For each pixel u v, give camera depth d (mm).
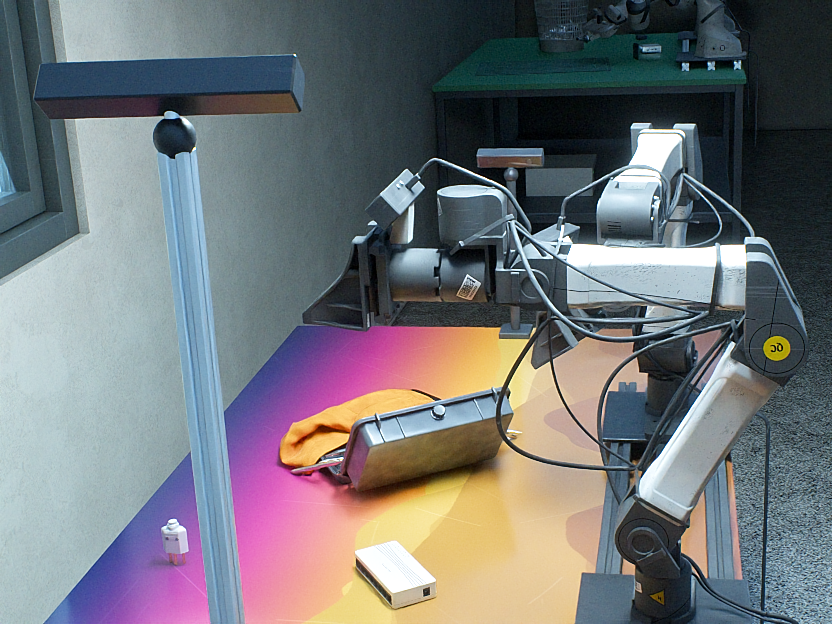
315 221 4013
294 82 809
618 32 8471
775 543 3266
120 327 2637
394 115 5077
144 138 2744
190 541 1806
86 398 2491
